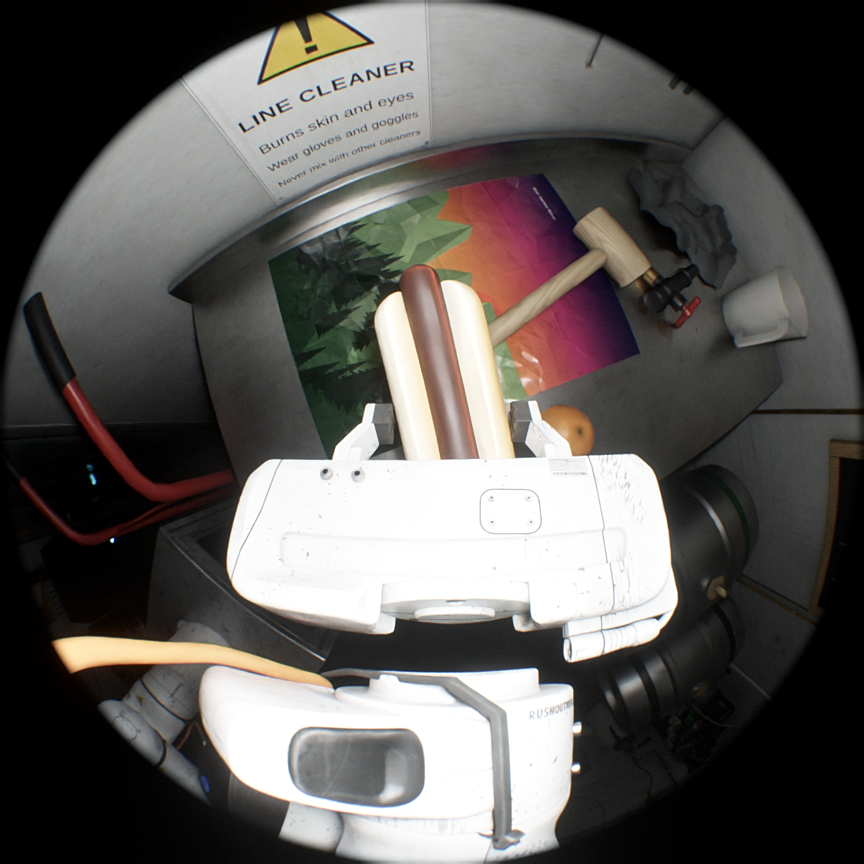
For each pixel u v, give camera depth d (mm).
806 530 330
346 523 127
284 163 240
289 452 377
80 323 229
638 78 148
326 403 373
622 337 362
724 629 522
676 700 469
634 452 368
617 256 310
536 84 198
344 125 220
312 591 98
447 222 362
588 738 1233
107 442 234
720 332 358
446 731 51
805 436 330
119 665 808
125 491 1260
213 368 375
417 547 122
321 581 106
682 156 312
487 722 57
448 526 125
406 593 99
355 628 115
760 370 357
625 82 165
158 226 213
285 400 375
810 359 273
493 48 138
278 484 140
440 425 182
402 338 173
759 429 491
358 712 51
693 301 299
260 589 99
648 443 367
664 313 360
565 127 288
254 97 130
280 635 435
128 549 1154
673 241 354
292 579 106
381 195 355
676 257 355
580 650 97
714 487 553
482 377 173
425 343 172
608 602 98
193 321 443
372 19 81
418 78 176
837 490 221
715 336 358
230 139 166
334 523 127
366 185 323
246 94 122
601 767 926
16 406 184
